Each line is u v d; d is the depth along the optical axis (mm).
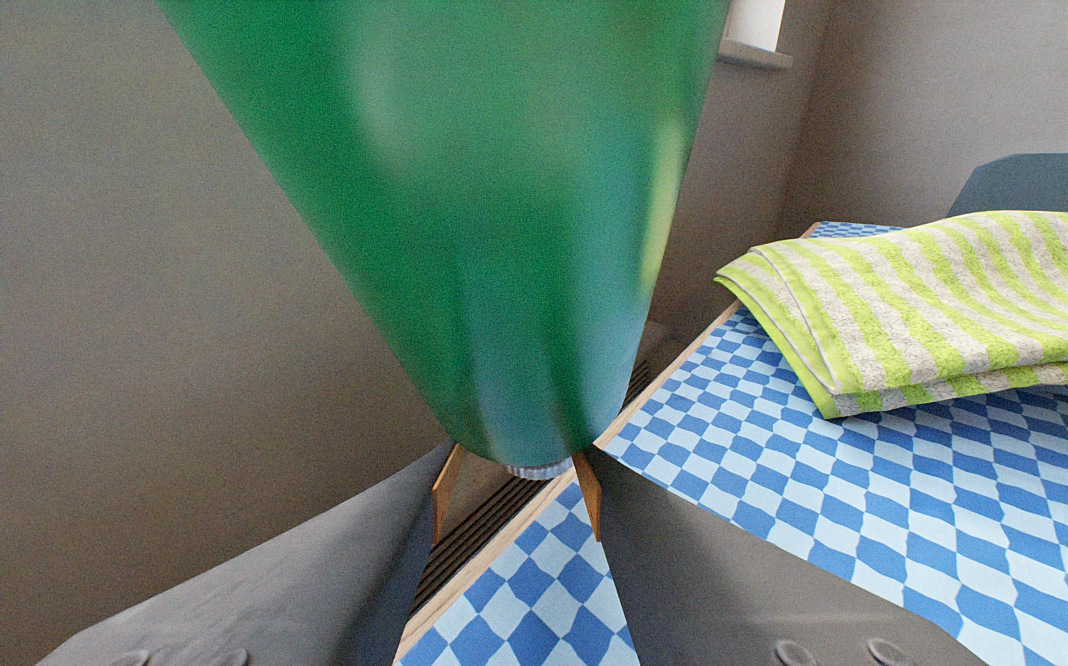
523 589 167
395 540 73
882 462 213
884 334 229
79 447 201
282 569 63
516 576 172
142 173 190
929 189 1027
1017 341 198
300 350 269
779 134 993
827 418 241
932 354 209
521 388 76
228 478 258
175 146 196
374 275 55
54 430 193
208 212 212
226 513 264
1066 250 272
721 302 1042
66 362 189
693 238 757
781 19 771
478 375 72
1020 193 748
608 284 60
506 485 387
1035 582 156
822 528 182
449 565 346
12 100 157
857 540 176
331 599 56
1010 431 226
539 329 61
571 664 142
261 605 55
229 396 245
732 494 201
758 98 803
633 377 544
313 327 271
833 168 1144
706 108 635
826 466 213
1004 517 180
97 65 171
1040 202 734
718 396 273
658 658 58
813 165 1173
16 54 155
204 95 198
